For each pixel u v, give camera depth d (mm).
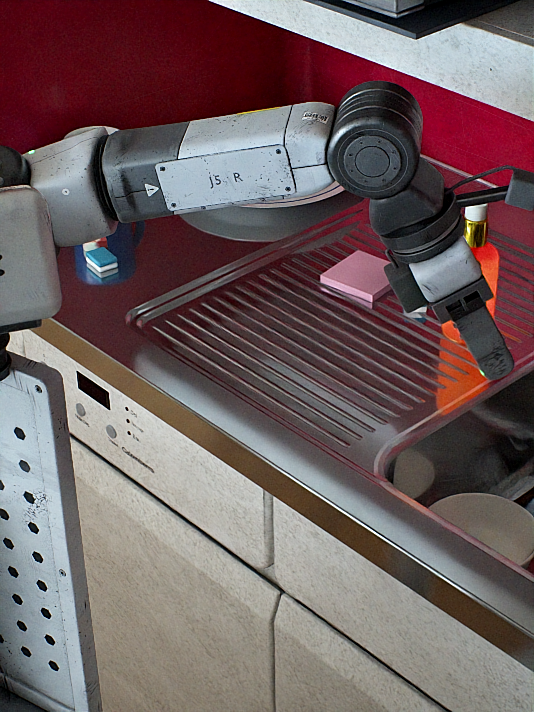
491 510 1455
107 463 1711
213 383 1458
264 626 1521
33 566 900
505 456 1529
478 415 1463
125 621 1791
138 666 1817
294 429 1398
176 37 1839
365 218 1778
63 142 1132
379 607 1336
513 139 1771
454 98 1819
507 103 1309
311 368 1497
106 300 1600
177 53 1852
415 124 1066
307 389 1464
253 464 1368
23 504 871
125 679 1867
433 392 1456
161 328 1567
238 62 1937
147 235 1728
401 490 1411
